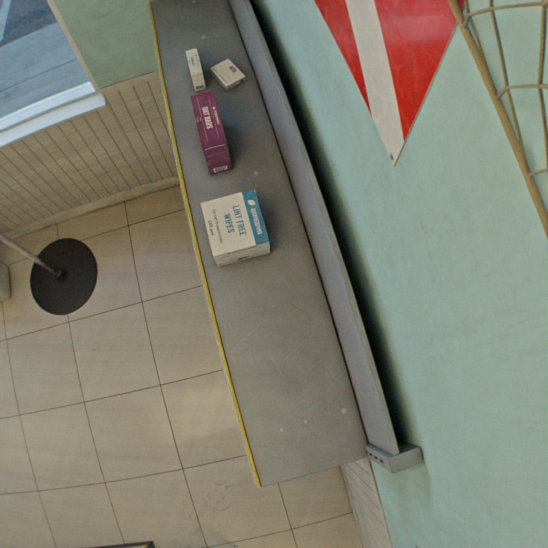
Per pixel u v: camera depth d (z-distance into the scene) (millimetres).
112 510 2140
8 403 2278
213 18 1217
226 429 2255
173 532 2115
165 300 2420
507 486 410
